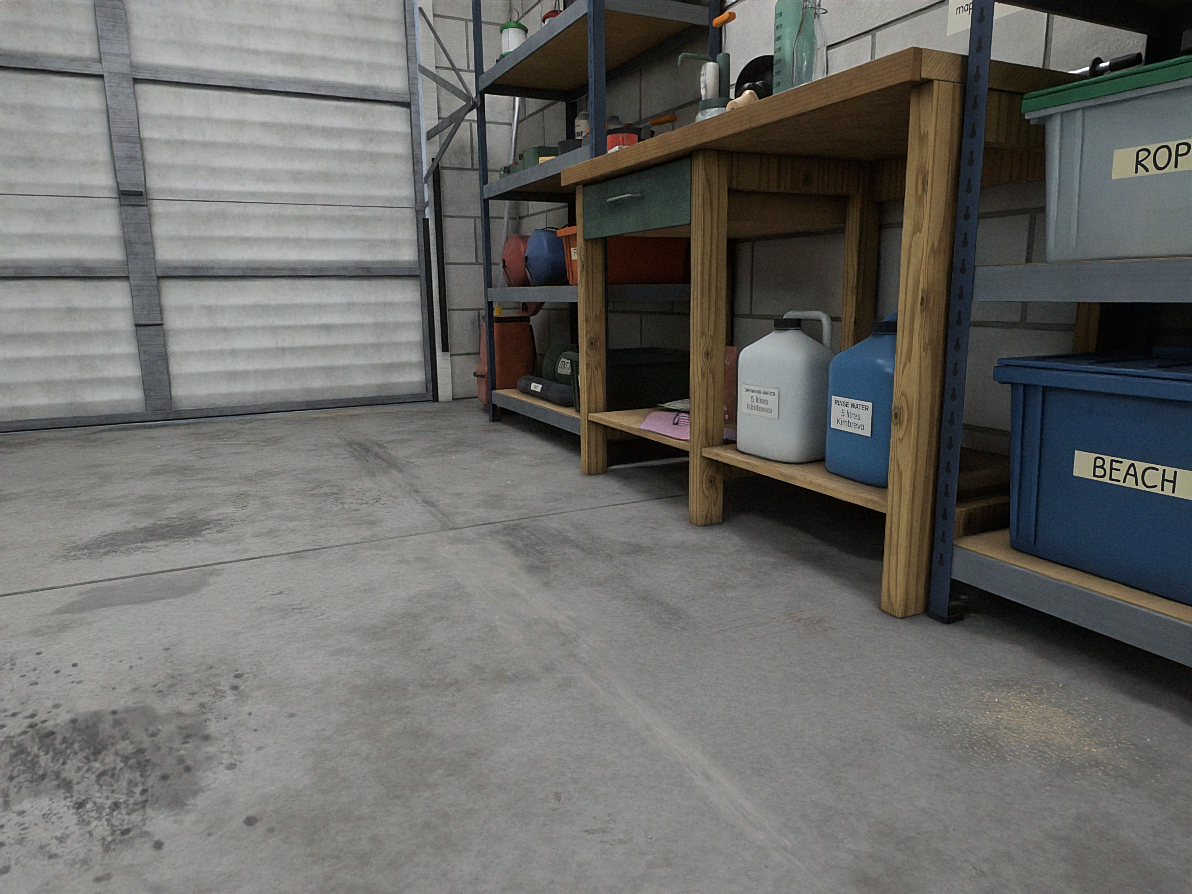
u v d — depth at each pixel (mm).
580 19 2383
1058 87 1064
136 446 2882
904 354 1223
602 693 1063
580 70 2933
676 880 725
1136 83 980
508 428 3152
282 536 1778
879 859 748
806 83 1293
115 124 3172
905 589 1279
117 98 3160
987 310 1669
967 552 1218
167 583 1496
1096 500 1084
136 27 3175
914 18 1760
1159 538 1015
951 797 837
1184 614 973
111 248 3263
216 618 1330
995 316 1654
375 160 3662
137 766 913
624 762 907
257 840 786
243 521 1901
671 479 2262
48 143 3112
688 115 2579
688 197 1708
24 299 3162
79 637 1263
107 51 3120
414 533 1786
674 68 2623
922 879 722
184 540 1759
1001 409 1663
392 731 979
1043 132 1251
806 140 1576
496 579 1492
